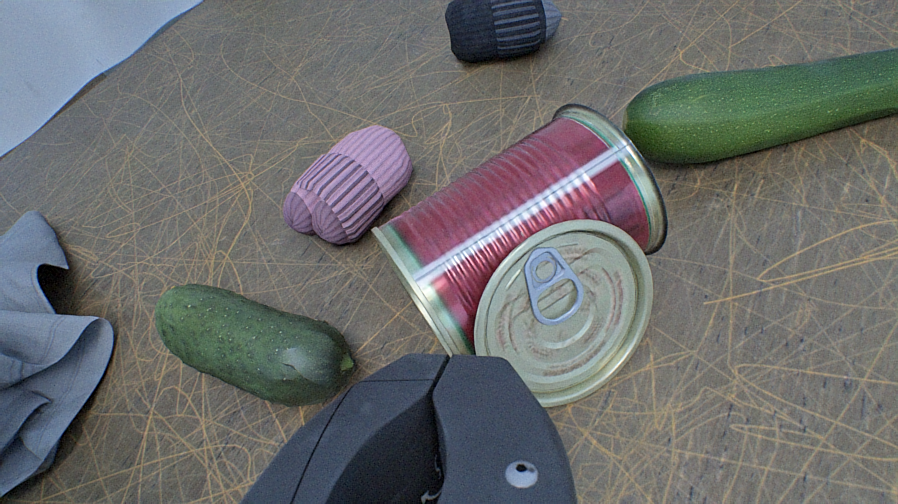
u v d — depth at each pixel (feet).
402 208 1.193
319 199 1.097
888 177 0.929
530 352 0.779
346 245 1.166
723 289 0.879
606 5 1.489
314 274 1.137
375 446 0.373
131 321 1.191
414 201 1.197
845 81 0.928
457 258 0.721
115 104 1.902
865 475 0.675
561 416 0.819
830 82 0.926
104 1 2.022
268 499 0.318
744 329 0.829
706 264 0.915
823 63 0.949
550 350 0.791
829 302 0.822
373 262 1.115
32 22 1.888
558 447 0.342
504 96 1.351
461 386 0.426
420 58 1.567
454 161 1.247
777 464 0.707
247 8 2.138
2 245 1.456
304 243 1.204
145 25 2.190
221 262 1.236
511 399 0.401
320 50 1.758
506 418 0.375
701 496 0.707
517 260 0.717
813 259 0.871
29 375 1.067
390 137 1.134
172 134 1.664
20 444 1.051
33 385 1.121
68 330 1.101
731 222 0.954
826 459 0.697
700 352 0.825
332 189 1.050
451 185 0.820
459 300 0.718
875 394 0.728
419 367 0.466
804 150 1.010
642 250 0.830
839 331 0.791
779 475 0.699
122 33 2.103
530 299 0.740
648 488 0.728
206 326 0.912
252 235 1.268
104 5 2.025
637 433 0.775
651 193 0.763
